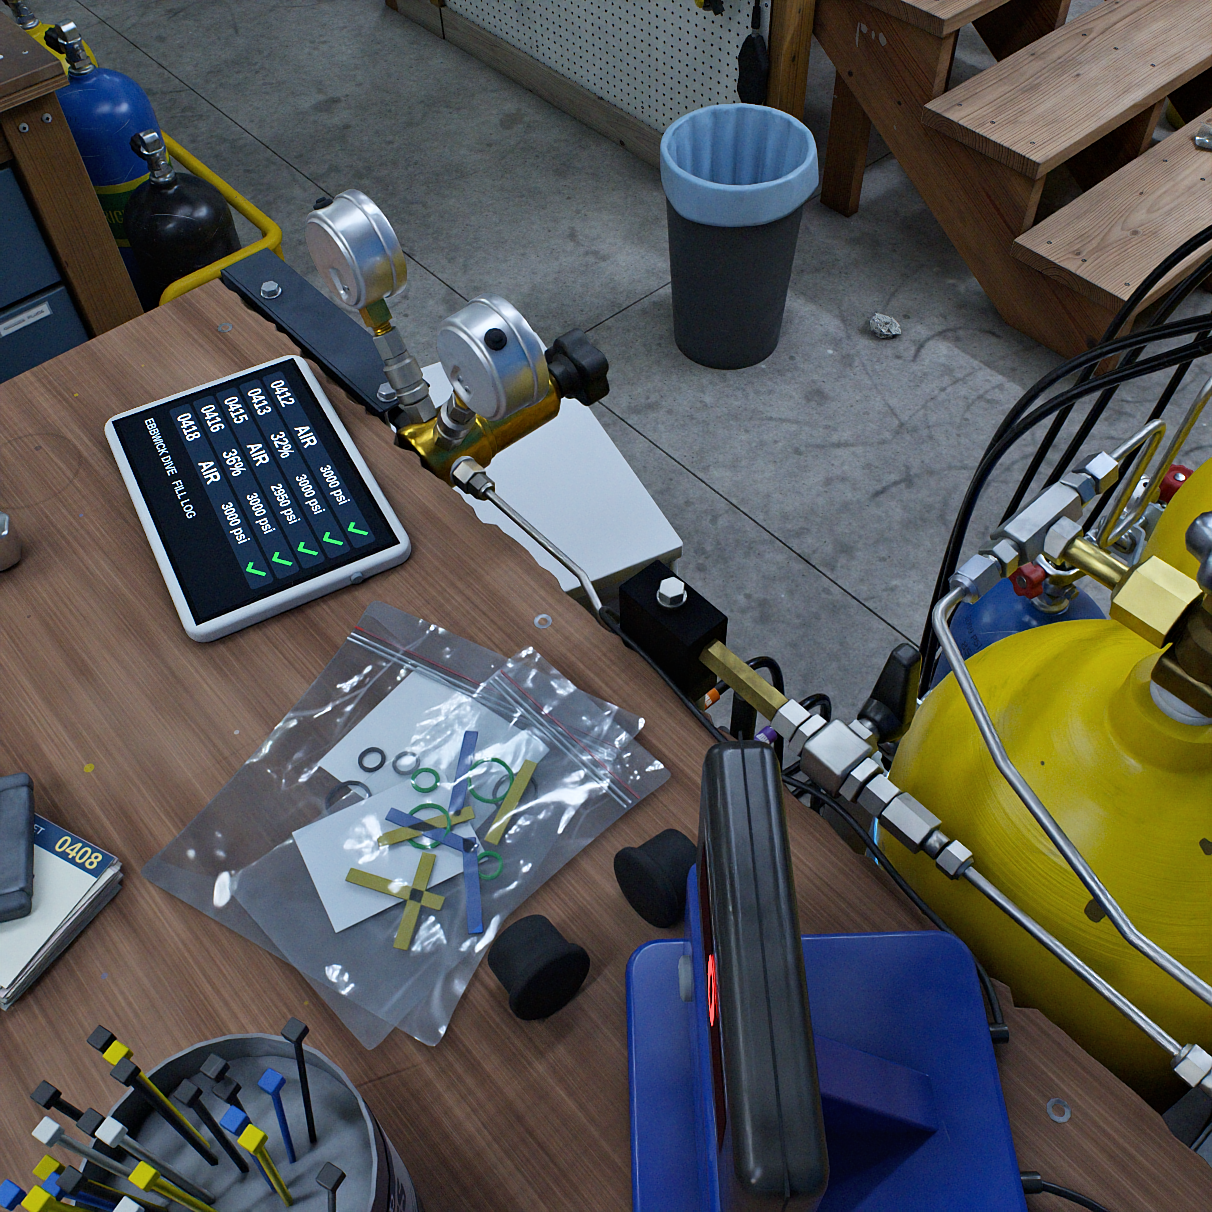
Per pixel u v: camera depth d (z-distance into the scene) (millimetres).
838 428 2479
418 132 3186
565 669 670
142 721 656
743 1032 352
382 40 3482
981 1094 509
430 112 3244
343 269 744
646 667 669
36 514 751
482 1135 523
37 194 1842
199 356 837
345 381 833
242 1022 555
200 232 2124
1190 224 2504
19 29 1777
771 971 362
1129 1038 594
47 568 724
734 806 396
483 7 3278
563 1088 534
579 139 3146
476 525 736
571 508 1516
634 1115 509
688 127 2380
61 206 1878
